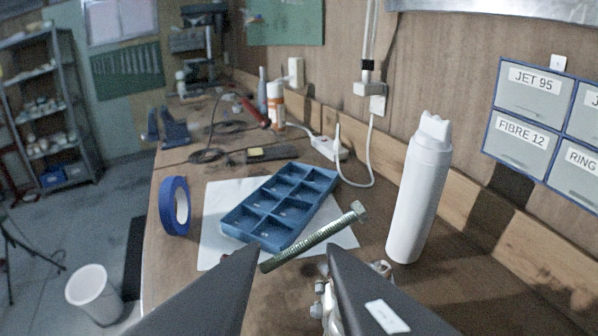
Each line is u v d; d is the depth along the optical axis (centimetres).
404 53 53.4
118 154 269.7
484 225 41.5
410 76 53.9
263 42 137.6
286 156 79.1
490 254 40.6
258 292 37.9
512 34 29.2
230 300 8.3
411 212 36.5
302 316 33.9
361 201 59.4
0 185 189.7
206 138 98.2
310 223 52.8
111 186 230.2
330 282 27.0
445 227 49.3
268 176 70.3
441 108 48.4
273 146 88.9
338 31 74.3
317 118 98.2
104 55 213.4
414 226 37.2
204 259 43.6
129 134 267.2
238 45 203.1
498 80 24.4
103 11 195.2
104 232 167.0
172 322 6.5
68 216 180.6
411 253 40.0
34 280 111.9
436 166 31.7
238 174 71.9
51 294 106.6
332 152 78.0
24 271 115.9
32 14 148.9
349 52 72.6
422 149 32.0
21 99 178.8
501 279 35.0
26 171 210.5
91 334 92.0
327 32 80.0
